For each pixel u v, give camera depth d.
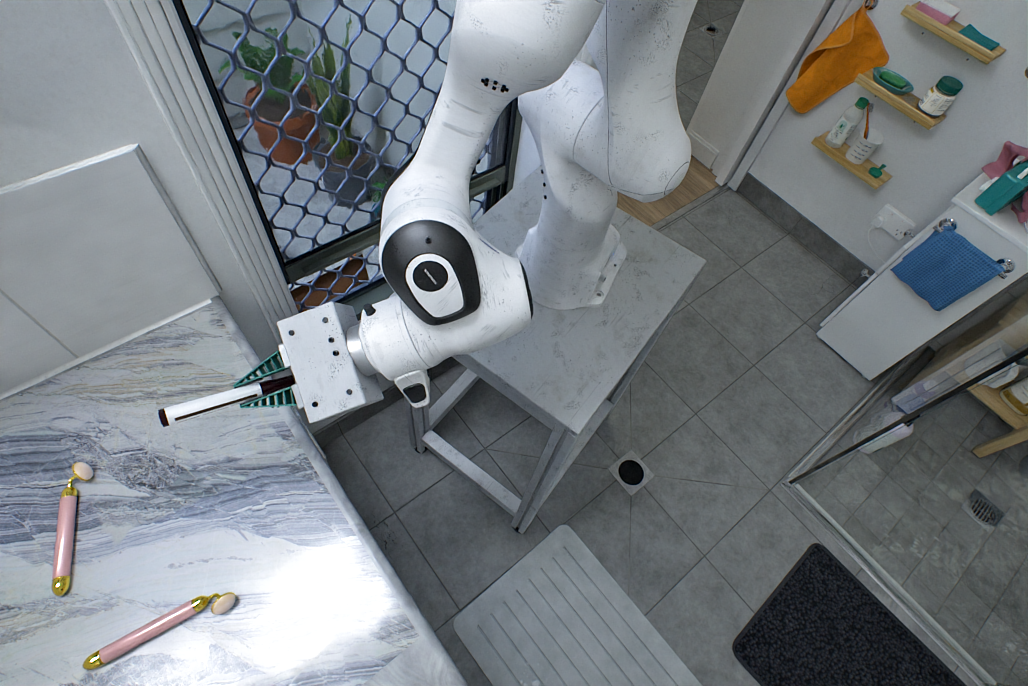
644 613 1.439
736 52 2.046
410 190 0.564
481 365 0.913
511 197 1.114
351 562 0.722
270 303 0.993
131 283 0.786
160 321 0.869
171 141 0.687
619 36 0.592
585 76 0.704
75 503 0.713
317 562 0.717
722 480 1.653
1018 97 1.491
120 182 0.674
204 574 0.696
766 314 2.002
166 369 0.831
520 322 0.588
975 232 1.422
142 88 0.623
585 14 0.417
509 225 1.074
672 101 0.659
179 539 0.713
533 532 1.513
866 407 1.770
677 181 0.696
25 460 0.742
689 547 1.540
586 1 0.409
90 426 0.775
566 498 1.572
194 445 0.777
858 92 1.791
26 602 0.660
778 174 2.155
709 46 2.893
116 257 0.742
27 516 0.707
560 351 0.939
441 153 0.580
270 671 0.651
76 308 0.760
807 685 1.392
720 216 2.240
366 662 0.667
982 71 1.523
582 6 0.410
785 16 1.851
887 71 1.663
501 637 1.365
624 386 1.494
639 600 1.454
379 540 1.458
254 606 0.684
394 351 0.579
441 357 0.602
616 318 0.988
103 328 0.811
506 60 0.430
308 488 0.764
